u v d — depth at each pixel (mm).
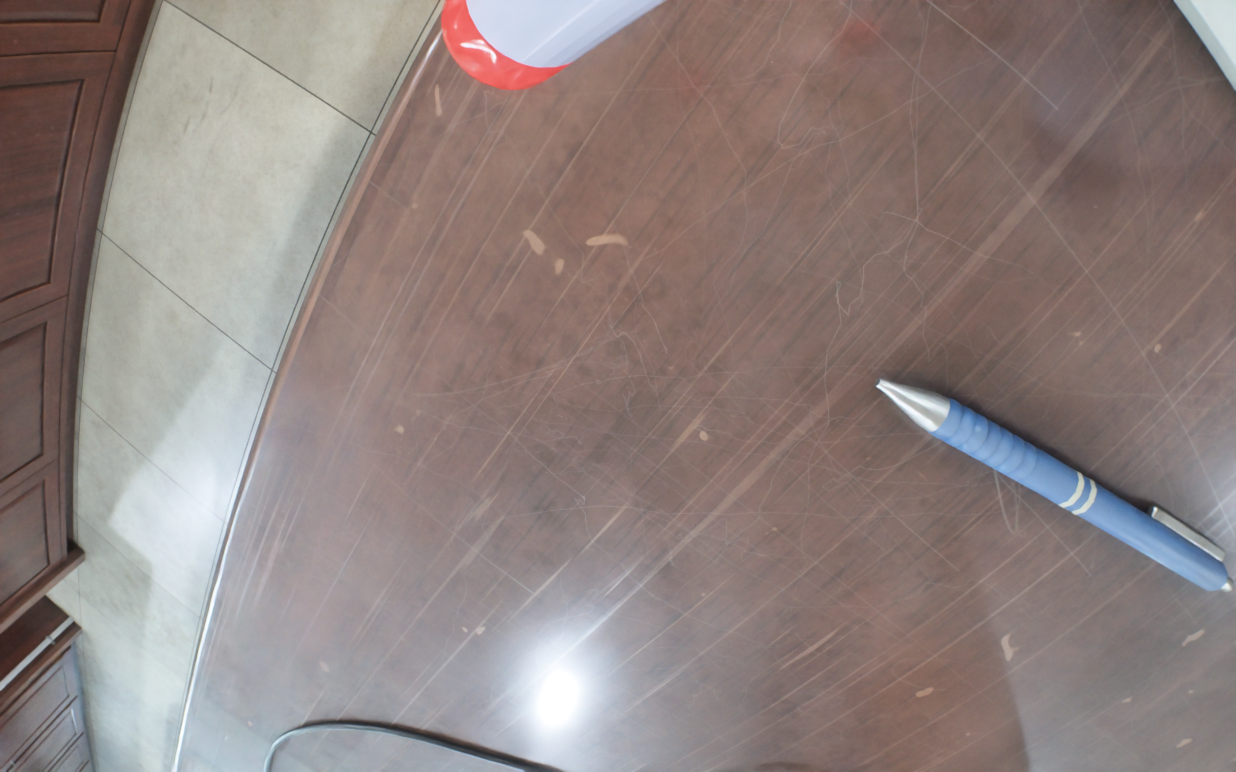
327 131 1045
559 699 207
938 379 134
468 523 178
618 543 171
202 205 1157
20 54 740
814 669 179
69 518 1764
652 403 151
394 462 174
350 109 1020
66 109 909
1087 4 95
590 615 185
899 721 184
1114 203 110
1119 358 123
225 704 272
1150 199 107
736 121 121
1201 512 133
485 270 144
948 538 151
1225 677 154
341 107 1021
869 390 139
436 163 136
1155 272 113
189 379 1365
